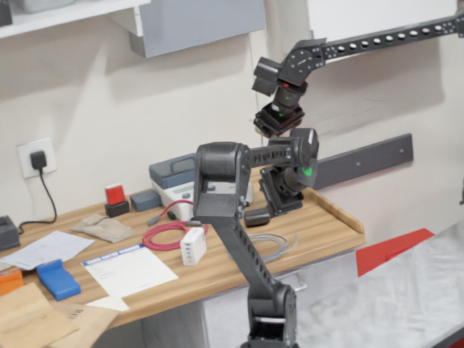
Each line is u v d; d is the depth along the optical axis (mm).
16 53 2753
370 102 3211
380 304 2491
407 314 2439
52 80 2811
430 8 2982
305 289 2627
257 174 2995
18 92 2784
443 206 3430
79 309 2431
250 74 3030
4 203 2856
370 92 3201
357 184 3277
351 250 2645
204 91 2990
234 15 2843
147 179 2999
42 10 2508
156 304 2437
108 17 2821
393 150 3273
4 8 2410
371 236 3353
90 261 2647
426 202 3399
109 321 2375
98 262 2637
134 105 2920
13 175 2843
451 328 2369
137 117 2934
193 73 2961
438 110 3316
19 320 2414
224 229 1982
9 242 2758
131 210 2886
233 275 2500
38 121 2828
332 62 3121
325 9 2855
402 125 3280
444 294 2495
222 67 2990
